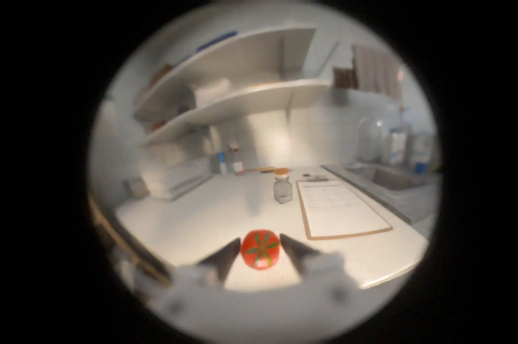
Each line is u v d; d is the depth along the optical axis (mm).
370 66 208
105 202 276
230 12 303
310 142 673
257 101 447
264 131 691
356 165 548
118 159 394
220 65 395
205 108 399
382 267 67
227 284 98
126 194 449
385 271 60
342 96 510
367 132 560
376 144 573
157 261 552
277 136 692
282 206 288
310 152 699
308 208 252
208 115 497
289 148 711
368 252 98
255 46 305
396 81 196
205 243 173
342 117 567
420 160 265
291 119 636
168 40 378
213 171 866
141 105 414
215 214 279
